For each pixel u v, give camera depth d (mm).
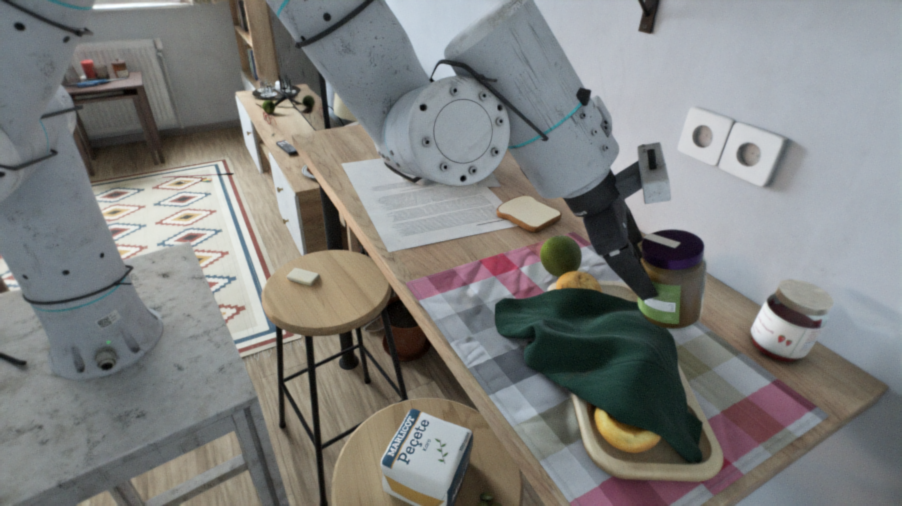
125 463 629
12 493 575
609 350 639
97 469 607
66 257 633
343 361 1860
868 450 719
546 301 775
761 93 728
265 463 789
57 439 634
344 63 498
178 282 908
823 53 647
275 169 2291
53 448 624
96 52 3206
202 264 2387
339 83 517
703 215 865
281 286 1246
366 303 1198
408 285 833
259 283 2273
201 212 2801
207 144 3638
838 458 761
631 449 543
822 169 682
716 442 569
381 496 800
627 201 1014
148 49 3330
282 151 2329
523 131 473
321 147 1324
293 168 2175
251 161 3403
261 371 1842
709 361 701
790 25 673
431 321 761
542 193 523
